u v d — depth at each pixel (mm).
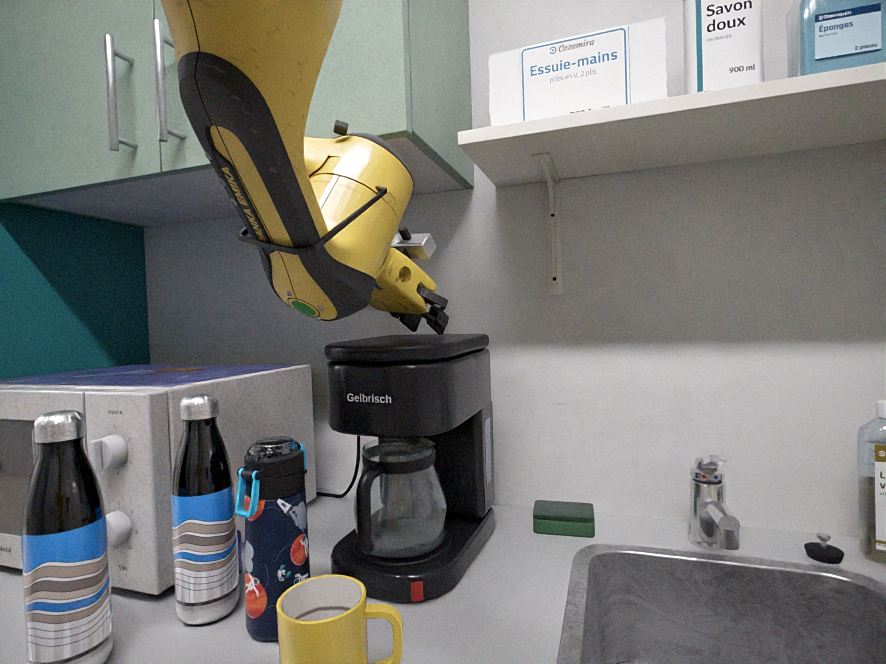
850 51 580
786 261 759
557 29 857
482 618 571
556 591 621
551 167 777
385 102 619
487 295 912
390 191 458
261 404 806
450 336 746
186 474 567
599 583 700
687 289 804
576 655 500
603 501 857
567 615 567
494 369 912
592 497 863
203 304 1127
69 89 797
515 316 897
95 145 783
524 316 891
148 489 614
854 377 735
